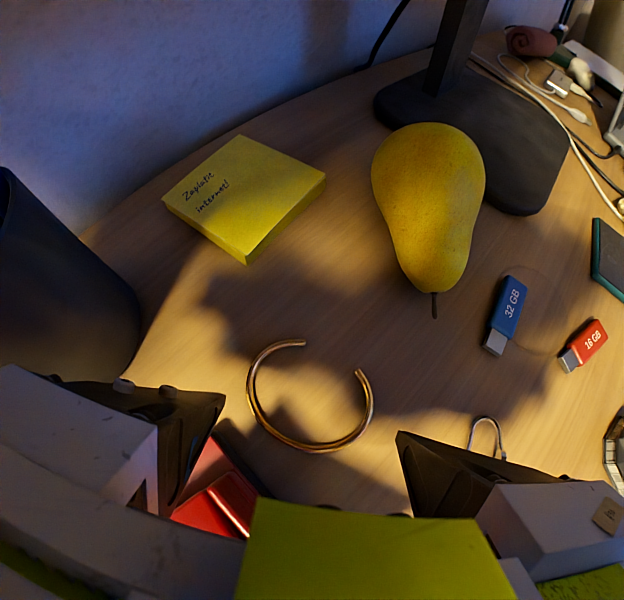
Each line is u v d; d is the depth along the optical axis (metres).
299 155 0.206
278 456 0.132
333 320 0.159
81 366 0.109
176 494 0.068
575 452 0.131
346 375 0.148
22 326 0.074
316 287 0.166
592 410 0.141
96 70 0.123
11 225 0.064
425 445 0.093
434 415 0.141
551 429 0.137
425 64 0.286
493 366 0.152
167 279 0.164
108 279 0.124
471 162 0.128
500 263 0.178
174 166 0.200
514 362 0.153
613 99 0.347
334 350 0.153
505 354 0.155
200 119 0.209
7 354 0.072
